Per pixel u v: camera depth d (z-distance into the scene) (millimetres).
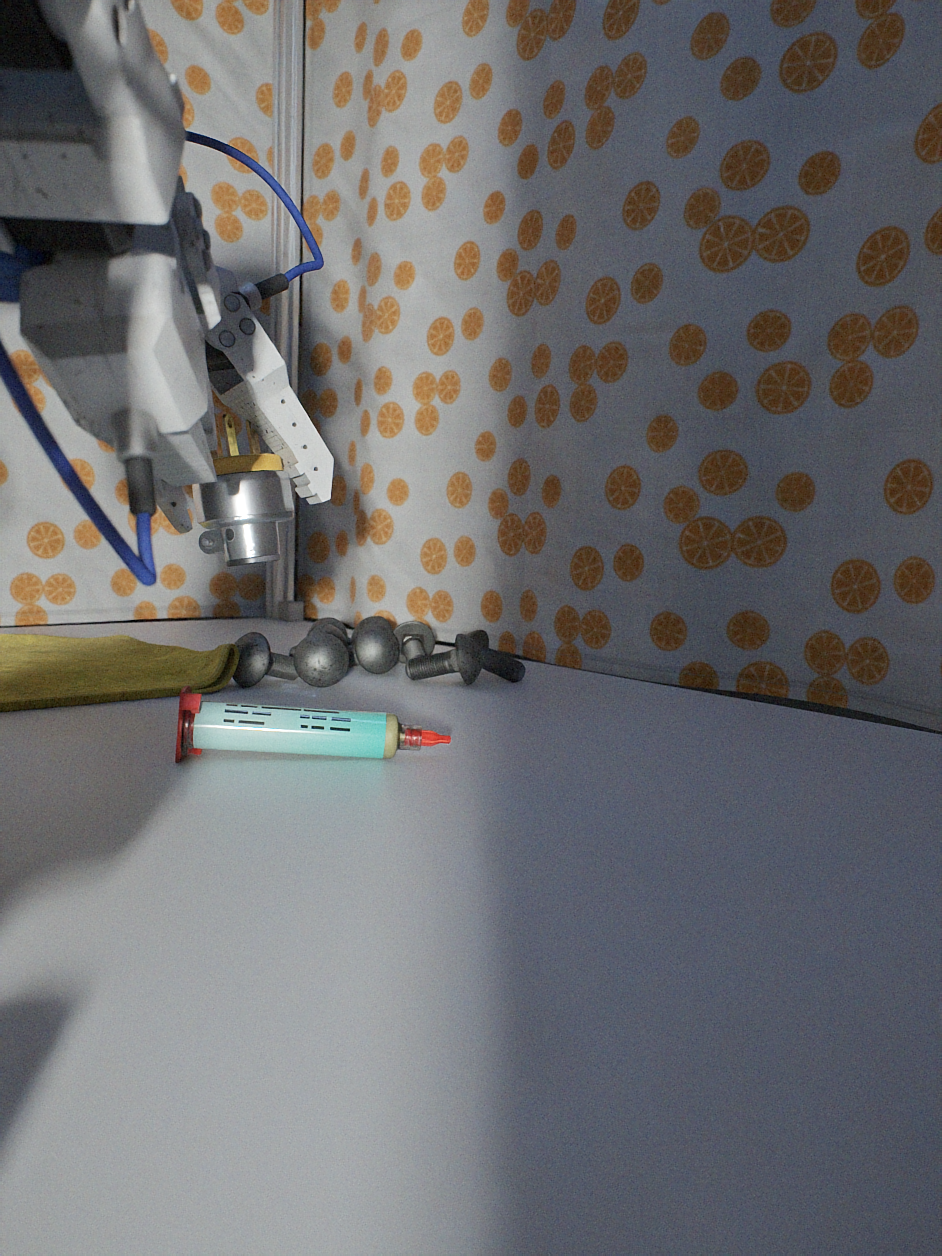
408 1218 130
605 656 638
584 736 438
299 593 939
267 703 487
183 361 244
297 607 895
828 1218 133
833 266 537
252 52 873
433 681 577
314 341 904
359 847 275
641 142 605
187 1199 132
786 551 564
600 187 630
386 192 796
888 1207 136
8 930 213
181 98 228
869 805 342
